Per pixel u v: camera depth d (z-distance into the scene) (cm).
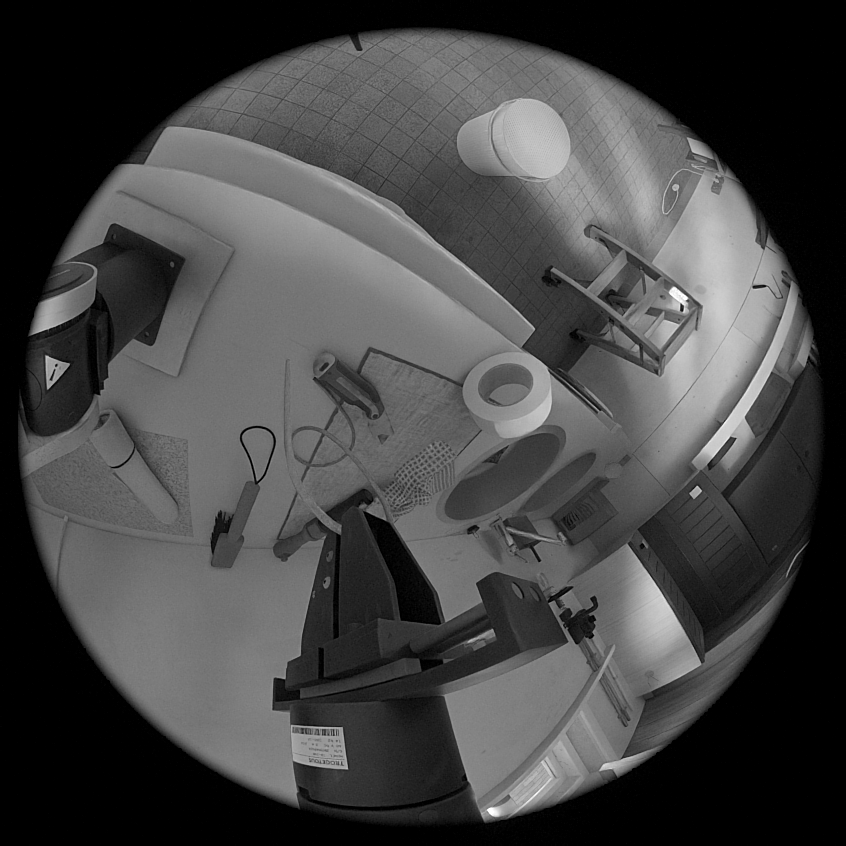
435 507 62.8
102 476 20.7
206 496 32.1
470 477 90.8
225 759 10.8
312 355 25.7
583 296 116.5
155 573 29.1
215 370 21.9
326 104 44.1
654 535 96.6
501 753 30.0
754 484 62.2
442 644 6.7
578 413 59.6
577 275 136.2
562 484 112.9
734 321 88.0
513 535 93.1
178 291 15.0
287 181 16.8
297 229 17.0
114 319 8.2
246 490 28.9
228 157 12.4
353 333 25.9
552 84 45.0
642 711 45.4
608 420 106.5
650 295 95.3
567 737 41.1
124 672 11.4
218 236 14.4
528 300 138.0
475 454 52.4
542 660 58.7
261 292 19.3
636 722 40.3
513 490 84.5
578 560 119.2
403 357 30.4
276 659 32.2
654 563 81.0
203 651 25.4
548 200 96.4
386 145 63.5
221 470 30.3
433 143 67.0
